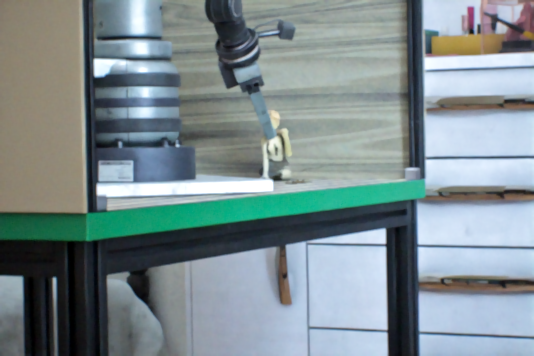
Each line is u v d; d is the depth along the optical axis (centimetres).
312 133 251.5
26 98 160.2
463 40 326.5
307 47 251.4
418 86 240.4
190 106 262.2
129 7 202.7
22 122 160.6
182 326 393.0
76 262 159.9
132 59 202.1
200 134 261.4
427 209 309.5
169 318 394.7
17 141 161.0
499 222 302.7
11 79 161.1
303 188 212.9
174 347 394.3
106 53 202.2
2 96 161.7
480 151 304.8
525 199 298.0
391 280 240.2
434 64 307.4
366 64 246.5
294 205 200.7
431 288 310.4
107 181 199.3
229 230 187.0
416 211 241.6
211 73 260.0
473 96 300.8
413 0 240.8
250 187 197.9
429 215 309.4
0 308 338.6
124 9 202.7
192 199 184.8
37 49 159.4
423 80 241.9
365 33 246.4
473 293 306.4
